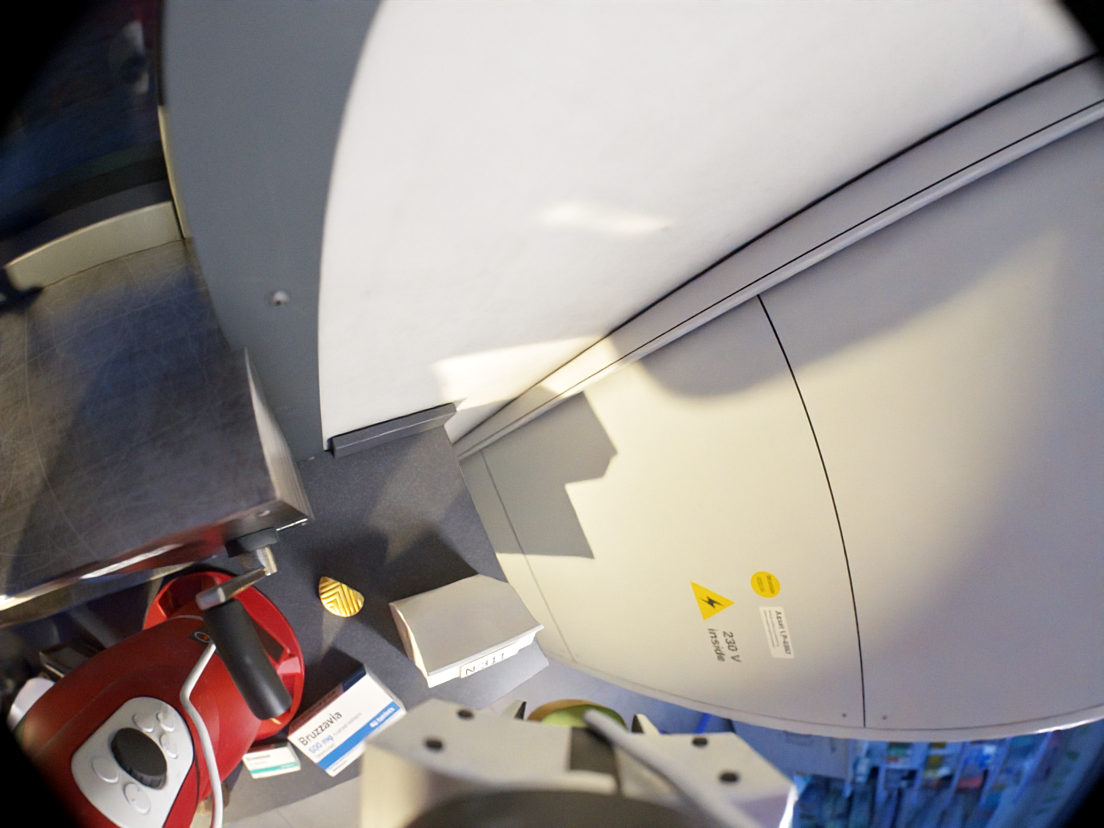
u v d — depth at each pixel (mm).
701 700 516
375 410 349
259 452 127
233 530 155
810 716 356
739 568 413
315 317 145
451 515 476
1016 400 159
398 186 104
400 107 74
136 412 92
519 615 365
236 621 110
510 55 71
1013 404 161
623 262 250
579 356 490
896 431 251
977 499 196
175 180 83
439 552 451
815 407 307
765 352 333
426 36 56
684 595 493
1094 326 85
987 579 186
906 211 184
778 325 315
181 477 102
